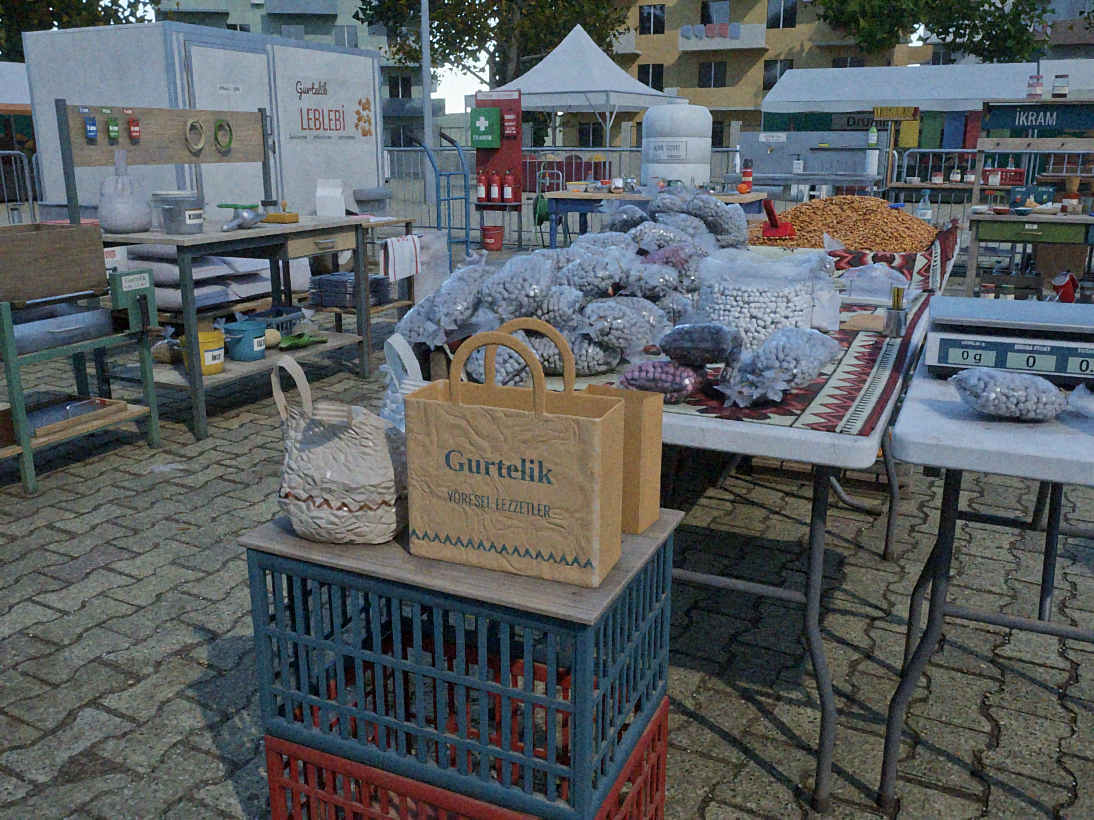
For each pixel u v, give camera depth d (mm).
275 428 3957
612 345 1668
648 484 1357
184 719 1950
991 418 1446
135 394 4490
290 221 4247
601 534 1167
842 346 1944
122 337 3478
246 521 2974
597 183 7900
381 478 1270
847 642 2250
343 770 1349
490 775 1776
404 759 1298
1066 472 1282
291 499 1297
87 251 3331
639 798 1432
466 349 1159
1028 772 1780
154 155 4114
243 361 4174
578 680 1147
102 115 3852
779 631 2301
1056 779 1759
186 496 3188
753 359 1483
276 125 7702
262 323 4272
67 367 5021
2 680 2089
